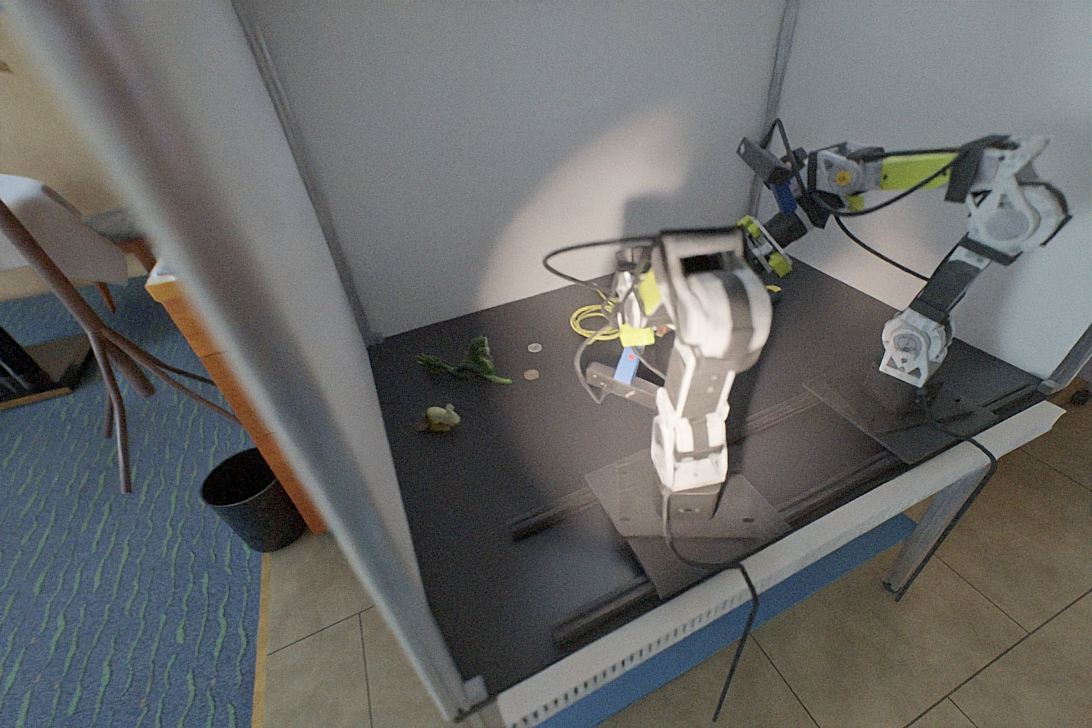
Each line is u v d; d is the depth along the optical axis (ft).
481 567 2.131
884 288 3.592
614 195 3.806
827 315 3.532
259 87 2.176
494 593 2.036
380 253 3.260
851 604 4.172
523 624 1.931
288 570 4.686
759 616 3.407
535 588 2.044
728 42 3.534
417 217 3.240
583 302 3.846
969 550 4.509
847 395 2.698
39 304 9.246
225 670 4.032
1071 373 2.719
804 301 3.696
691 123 3.759
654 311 1.967
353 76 2.682
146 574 4.752
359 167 2.931
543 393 3.017
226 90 1.338
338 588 4.515
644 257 1.738
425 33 2.719
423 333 3.616
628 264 2.346
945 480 2.476
